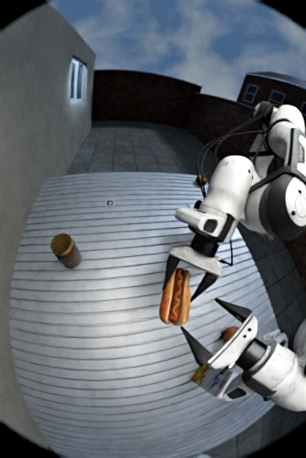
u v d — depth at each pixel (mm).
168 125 5476
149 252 633
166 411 203
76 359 303
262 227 197
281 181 143
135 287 536
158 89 3996
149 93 4106
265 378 71
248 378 88
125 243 638
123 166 2466
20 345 244
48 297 414
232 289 577
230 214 219
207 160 3478
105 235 643
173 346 407
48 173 1388
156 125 5108
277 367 72
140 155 2867
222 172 234
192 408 210
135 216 749
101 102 4031
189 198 928
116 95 3935
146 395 253
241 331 167
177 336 426
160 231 716
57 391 177
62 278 477
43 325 339
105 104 4149
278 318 1143
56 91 975
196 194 974
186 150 3617
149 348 384
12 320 292
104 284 507
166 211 810
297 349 91
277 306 1257
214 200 240
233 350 141
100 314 433
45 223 621
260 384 67
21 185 858
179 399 246
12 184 726
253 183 233
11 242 731
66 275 490
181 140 4202
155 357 364
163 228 734
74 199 743
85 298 455
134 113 4765
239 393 81
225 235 227
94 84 3296
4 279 576
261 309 518
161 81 3699
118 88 3698
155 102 4482
